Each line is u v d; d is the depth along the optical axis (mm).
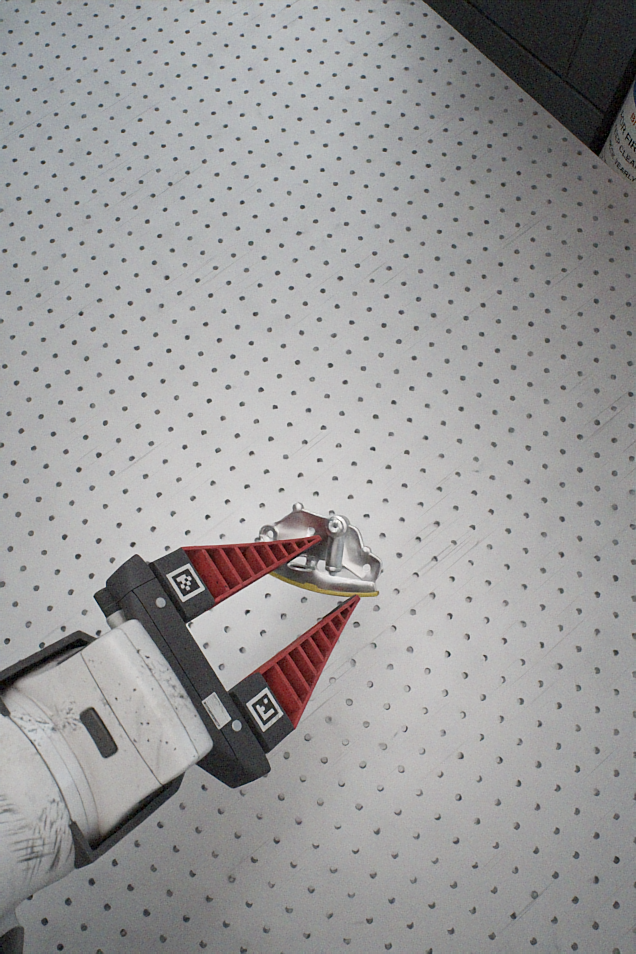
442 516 682
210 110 827
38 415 723
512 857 597
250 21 864
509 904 587
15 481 703
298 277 760
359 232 774
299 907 590
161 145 815
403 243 769
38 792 268
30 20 874
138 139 818
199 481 698
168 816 613
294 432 710
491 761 619
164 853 605
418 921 585
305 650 441
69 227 787
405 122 815
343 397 719
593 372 720
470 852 599
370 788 615
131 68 848
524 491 687
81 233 783
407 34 852
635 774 612
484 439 703
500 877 593
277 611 661
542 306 743
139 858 604
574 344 730
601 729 624
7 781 265
